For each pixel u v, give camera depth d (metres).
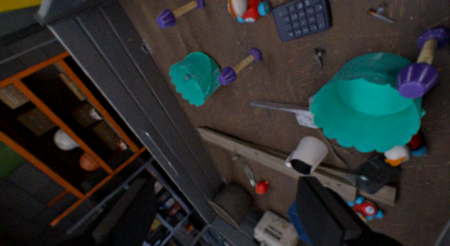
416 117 0.387
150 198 0.095
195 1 0.628
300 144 0.719
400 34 0.384
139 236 0.083
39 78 1.956
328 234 0.071
